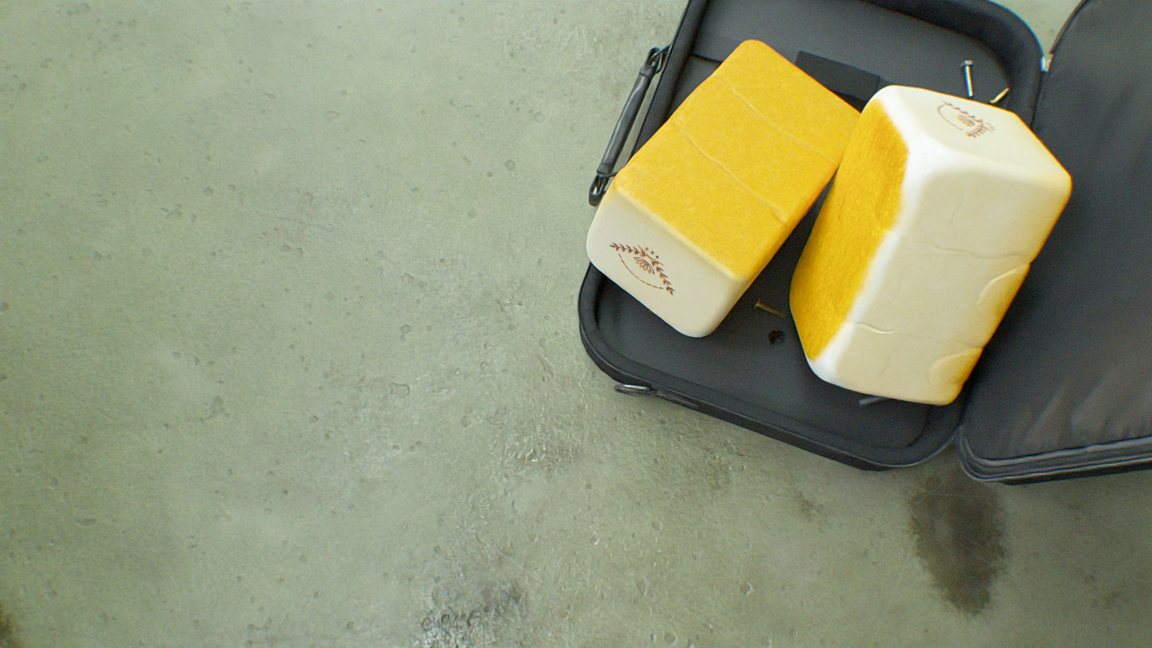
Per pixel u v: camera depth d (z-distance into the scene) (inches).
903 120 24.77
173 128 33.55
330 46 34.48
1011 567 29.99
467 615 29.39
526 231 32.72
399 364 31.43
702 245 25.70
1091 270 25.27
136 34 34.52
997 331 28.64
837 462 30.79
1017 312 28.08
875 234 24.87
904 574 29.90
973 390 28.63
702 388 29.23
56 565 29.58
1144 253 23.38
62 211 32.68
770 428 29.43
